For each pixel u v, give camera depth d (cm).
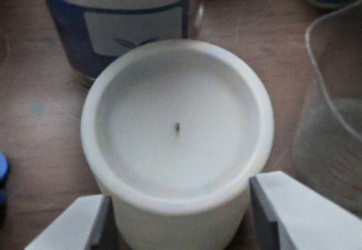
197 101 21.2
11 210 30.9
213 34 35.1
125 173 19.9
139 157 20.4
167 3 24.4
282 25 35.3
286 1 36.0
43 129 32.7
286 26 35.3
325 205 12.8
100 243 13.0
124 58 21.2
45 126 32.8
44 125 32.8
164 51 21.3
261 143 19.9
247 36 35.0
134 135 20.7
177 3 24.7
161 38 26.8
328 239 10.9
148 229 21.7
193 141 20.7
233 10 35.7
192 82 21.5
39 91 33.6
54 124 32.8
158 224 20.4
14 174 31.7
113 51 27.8
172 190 19.8
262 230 14.1
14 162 32.0
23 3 36.0
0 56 34.6
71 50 29.0
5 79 34.0
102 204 15.2
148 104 21.2
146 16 25.0
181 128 20.9
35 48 34.8
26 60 34.4
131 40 26.7
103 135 20.3
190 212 19.0
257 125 20.3
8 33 35.2
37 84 33.8
